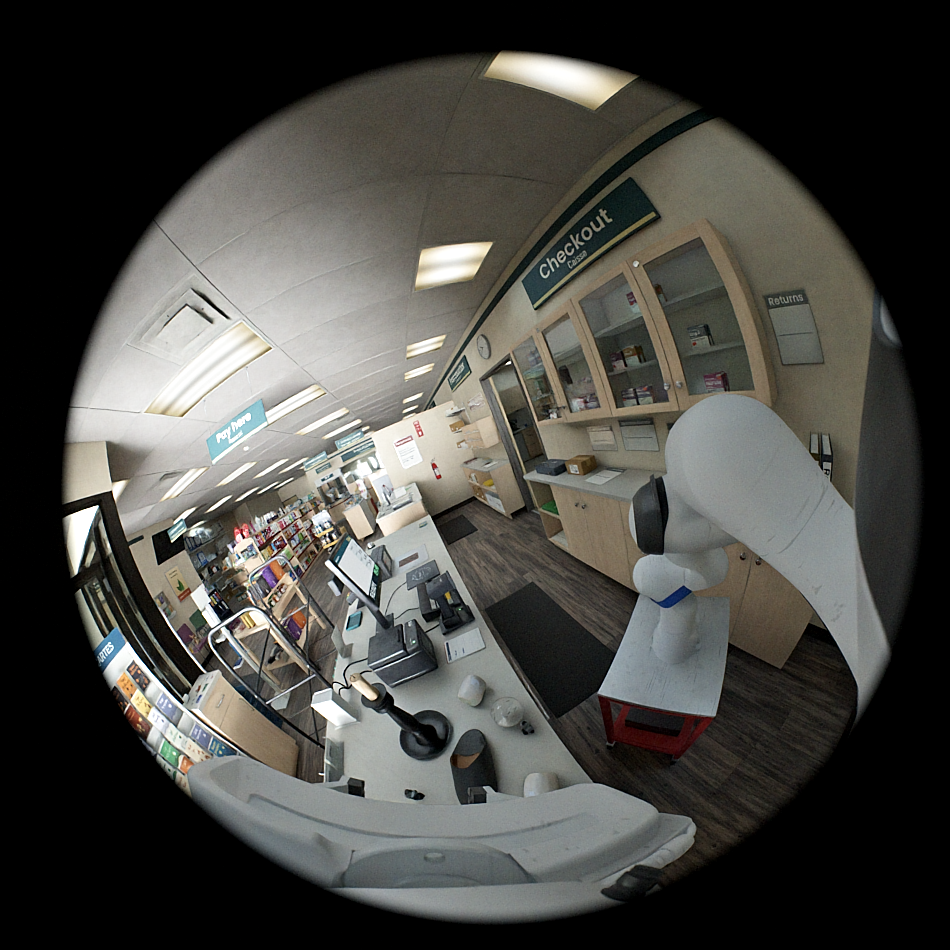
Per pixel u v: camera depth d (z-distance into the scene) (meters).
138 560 1.175
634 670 0.589
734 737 0.421
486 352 2.858
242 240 0.363
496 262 1.660
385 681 0.638
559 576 2.302
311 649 2.245
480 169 0.604
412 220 0.881
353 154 0.282
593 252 1.028
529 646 1.649
